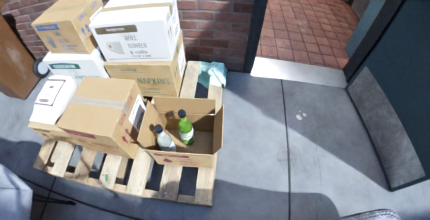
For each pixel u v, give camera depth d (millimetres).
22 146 1178
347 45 1729
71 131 814
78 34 860
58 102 896
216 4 1099
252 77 1528
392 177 964
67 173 973
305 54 1701
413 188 963
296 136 1236
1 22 1017
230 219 965
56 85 933
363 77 1226
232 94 1433
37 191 1000
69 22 797
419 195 928
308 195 1018
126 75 1090
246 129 1271
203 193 923
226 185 1071
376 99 1115
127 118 908
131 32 851
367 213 674
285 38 1833
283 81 1506
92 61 978
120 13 850
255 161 1149
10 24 1299
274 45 1763
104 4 1154
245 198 1027
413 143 820
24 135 1232
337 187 1031
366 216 663
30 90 1461
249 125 1288
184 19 1222
